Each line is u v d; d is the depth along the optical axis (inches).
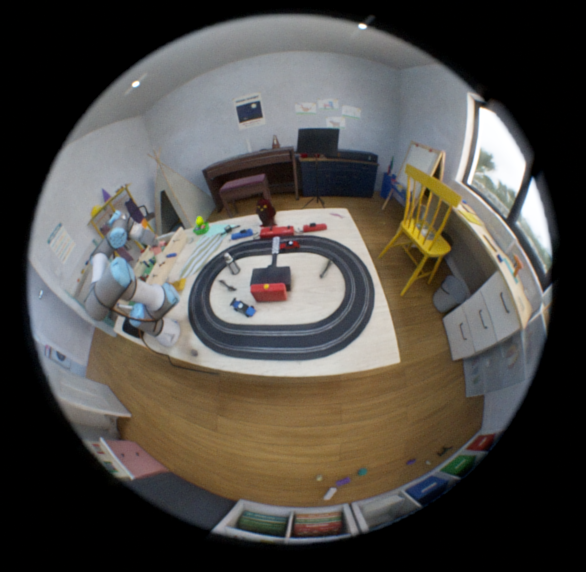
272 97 42.61
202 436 22.02
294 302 21.35
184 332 19.85
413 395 23.49
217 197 83.13
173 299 16.46
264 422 26.09
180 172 74.72
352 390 28.85
